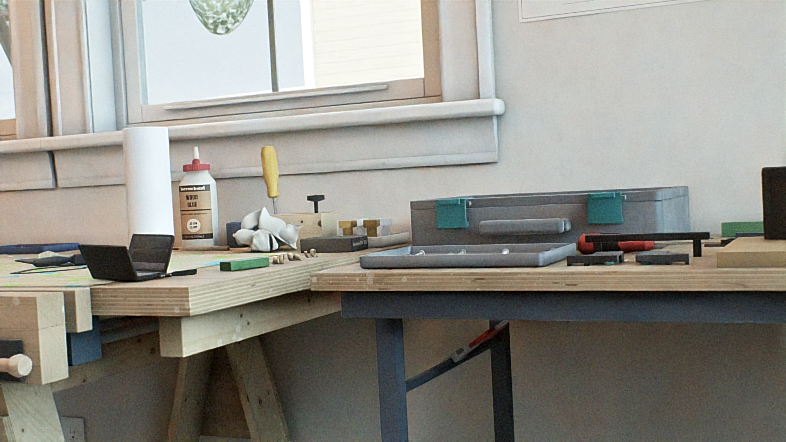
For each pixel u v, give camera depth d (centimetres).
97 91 226.3
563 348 181.2
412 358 194.3
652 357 174.5
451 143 186.9
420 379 141.7
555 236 146.8
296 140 200.9
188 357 197.2
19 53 232.0
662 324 173.4
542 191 181.3
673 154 171.0
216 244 202.3
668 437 174.0
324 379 203.1
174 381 219.4
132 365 171.6
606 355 177.9
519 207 149.0
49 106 229.9
